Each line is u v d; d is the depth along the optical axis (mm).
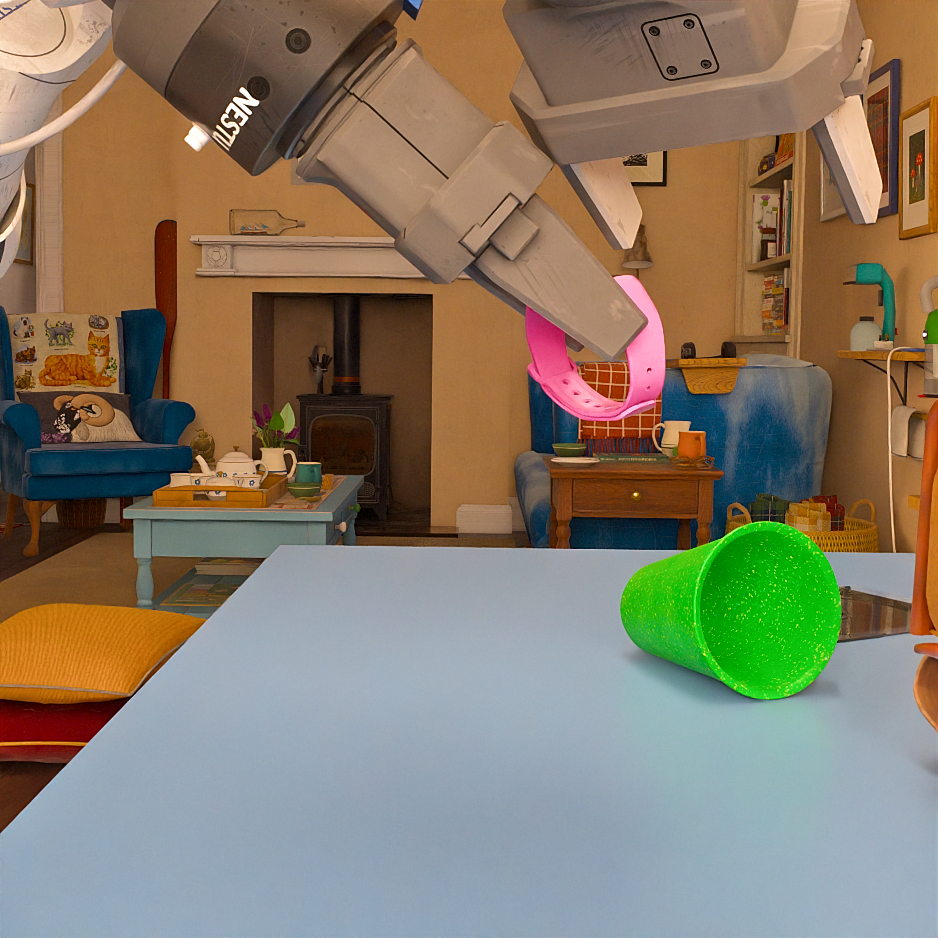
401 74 466
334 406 6963
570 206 6823
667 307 6863
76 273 6952
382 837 465
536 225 469
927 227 3898
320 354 7547
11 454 6158
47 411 6288
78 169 6905
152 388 6529
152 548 3964
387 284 6775
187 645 755
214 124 486
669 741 583
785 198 6094
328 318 7529
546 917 401
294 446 7593
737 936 389
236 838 462
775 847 459
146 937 383
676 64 439
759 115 443
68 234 6934
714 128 453
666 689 672
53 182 6889
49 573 5384
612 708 636
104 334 6613
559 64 453
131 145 6892
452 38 6666
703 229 6827
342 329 7061
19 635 3050
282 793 509
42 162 6887
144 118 6880
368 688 667
